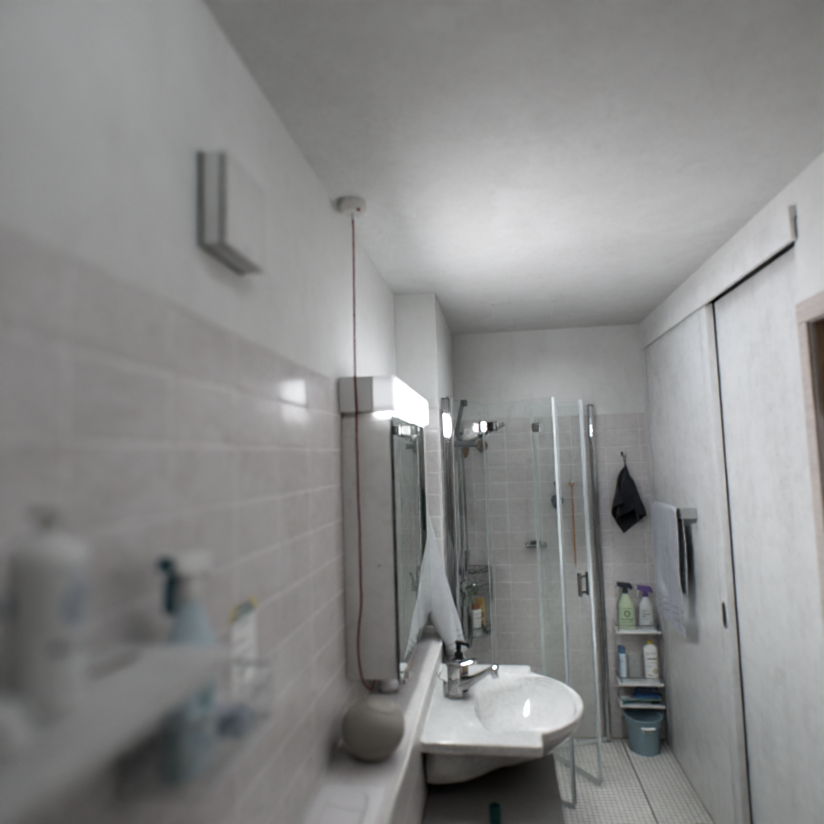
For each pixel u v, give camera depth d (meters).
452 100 1.256
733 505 2.312
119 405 0.702
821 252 1.555
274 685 1.132
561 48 1.103
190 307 0.882
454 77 1.179
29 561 0.474
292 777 1.204
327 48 1.084
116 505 0.688
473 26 1.040
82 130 0.659
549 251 2.215
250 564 1.049
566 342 3.585
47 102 0.608
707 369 2.423
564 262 2.349
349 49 1.089
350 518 1.678
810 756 1.793
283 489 1.226
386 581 1.649
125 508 0.705
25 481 0.557
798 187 1.655
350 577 1.664
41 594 0.473
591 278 2.576
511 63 1.142
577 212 1.863
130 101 0.752
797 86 1.240
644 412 3.486
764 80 1.217
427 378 2.694
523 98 1.256
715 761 2.518
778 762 2.010
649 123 1.366
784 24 1.056
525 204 1.791
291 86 1.191
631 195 1.750
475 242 2.098
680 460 2.834
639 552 3.425
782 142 1.469
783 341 1.857
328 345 1.615
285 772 1.168
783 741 1.967
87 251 0.660
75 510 0.621
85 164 0.662
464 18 1.020
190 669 0.579
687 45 1.105
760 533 2.081
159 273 0.803
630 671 3.380
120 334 0.709
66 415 0.615
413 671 2.055
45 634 0.472
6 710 0.419
